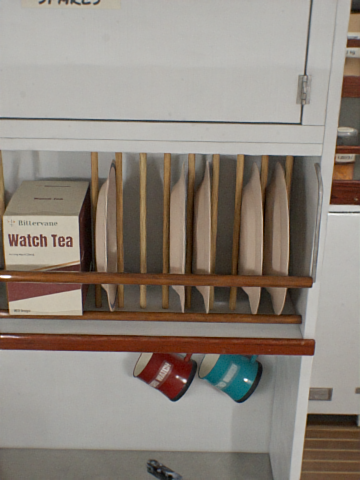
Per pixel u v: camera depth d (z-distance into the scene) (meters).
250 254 1.072
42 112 0.982
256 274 1.066
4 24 0.937
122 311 1.139
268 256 1.092
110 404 1.450
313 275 1.021
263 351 1.113
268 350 1.113
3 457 1.466
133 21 0.933
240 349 1.112
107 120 0.992
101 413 1.459
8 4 0.927
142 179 1.113
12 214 1.063
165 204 1.130
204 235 1.062
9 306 1.116
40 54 0.951
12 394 1.443
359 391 2.906
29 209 1.082
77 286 1.103
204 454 1.485
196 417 1.460
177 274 1.024
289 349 1.112
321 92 0.967
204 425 1.468
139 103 0.976
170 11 0.928
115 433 1.478
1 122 0.988
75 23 0.935
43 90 0.970
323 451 2.848
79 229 1.071
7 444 1.492
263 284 1.020
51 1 0.924
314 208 1.049
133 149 1.001
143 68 0.957
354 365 2.860
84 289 1.148
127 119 0.985
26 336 1.108
